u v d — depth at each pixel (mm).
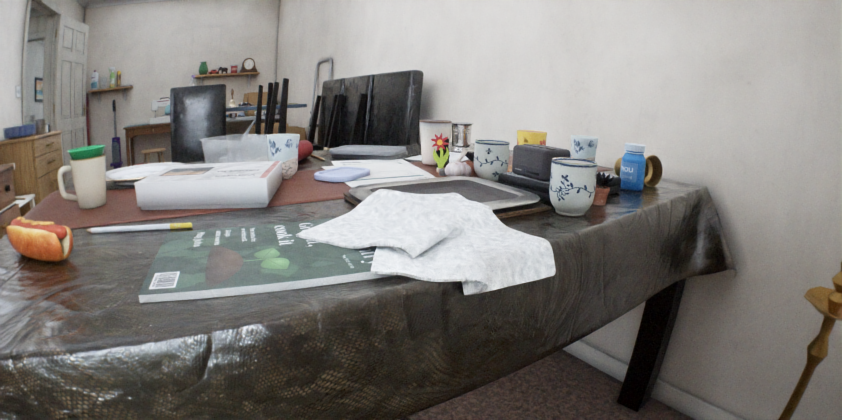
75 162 560
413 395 421
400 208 579
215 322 303
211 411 281
